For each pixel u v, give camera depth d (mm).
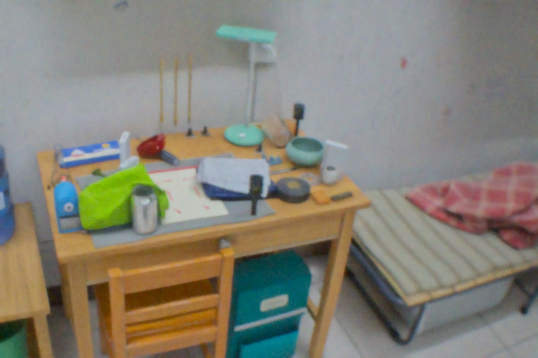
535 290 2123
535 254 2008
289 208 1651
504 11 2126
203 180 1673
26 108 1866
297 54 2008
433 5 2032
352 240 2560
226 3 1846
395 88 2192
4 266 1742
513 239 2039
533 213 2018
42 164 1867
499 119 2436
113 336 1658
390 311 2251
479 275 1939
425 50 2132
